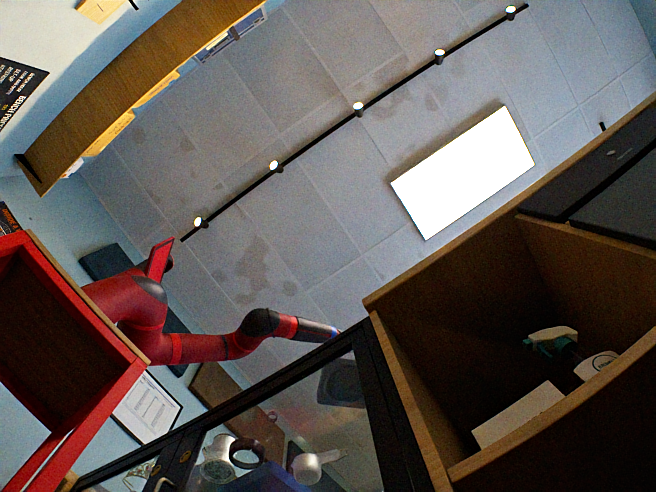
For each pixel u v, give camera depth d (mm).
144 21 1486
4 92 1172
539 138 2484
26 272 524
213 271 2733
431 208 2590
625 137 539
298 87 2386
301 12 2245
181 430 764
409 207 2587
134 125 2427
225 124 2444
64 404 598
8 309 543
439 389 728
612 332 486
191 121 2433
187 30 1568
